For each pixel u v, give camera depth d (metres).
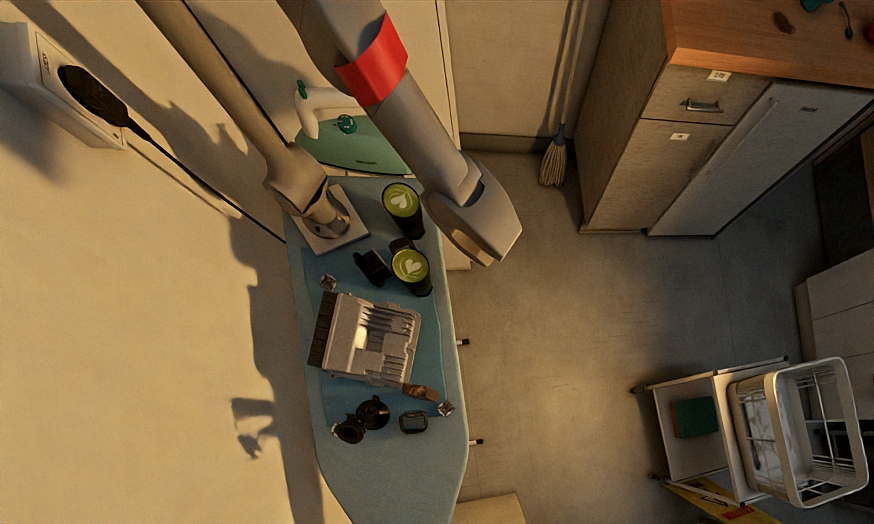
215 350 0.508
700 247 1.872
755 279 1.951
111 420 0.355
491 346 1.584
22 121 0.316
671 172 1.278
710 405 1.520
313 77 0.665
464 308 1.561
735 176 1.362
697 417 1.502
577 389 1.675
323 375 0.633
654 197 1.420
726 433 1.142
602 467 1.691
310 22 0.230
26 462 0.287
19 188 0.307
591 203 1.483
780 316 1.983
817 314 1.846
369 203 0.665
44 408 0.303
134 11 0.451
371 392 0.652
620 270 1.753
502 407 1.585
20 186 0.308
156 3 0.294
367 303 0.631
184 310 0.463
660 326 1.796
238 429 0.531
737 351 1.904
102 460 0.342
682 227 1.713
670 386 1.571
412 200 0.600
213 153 0.562
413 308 0.676
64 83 0.329
